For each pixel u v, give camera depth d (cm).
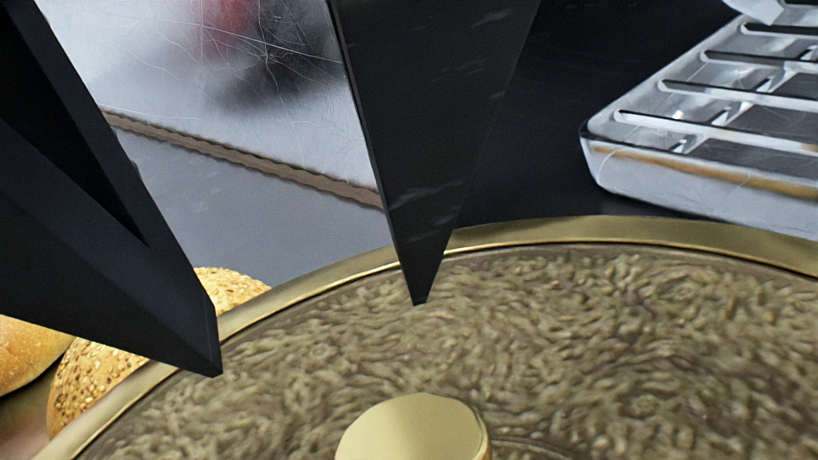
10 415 36.0
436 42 10.4
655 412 20.5
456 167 12.0
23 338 36.3
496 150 41.6
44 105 13.2
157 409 25.2
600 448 20.1
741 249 23.8
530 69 47.3
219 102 47.8
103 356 30.5
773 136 32.8
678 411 20.4
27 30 13.1
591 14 50.8
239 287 31.7
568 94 44.0
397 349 24.3
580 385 21.6
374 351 24.6
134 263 13.0
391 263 27.4
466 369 23.1
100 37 55.1
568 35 49.4
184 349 13.6
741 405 20.1
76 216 12.1
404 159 11.7
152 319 13.0
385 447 18.1
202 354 13.8
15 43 12.9
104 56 55.7
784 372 20.5
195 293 14.5
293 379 24.6
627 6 50.4
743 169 31.4
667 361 21.6
